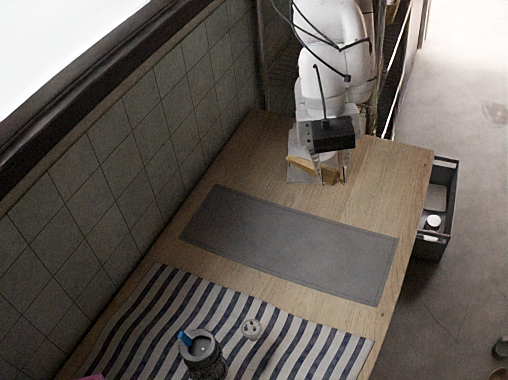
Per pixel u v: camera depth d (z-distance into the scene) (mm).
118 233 842
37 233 635
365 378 663
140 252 928
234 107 1231
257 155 1170
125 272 885
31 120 628
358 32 731
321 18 761
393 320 1476
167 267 908
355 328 755
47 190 647
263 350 738
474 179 1985
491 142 2168
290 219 991
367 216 975
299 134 762
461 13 3330
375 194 1024
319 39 732
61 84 684
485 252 1644
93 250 775
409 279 1614
